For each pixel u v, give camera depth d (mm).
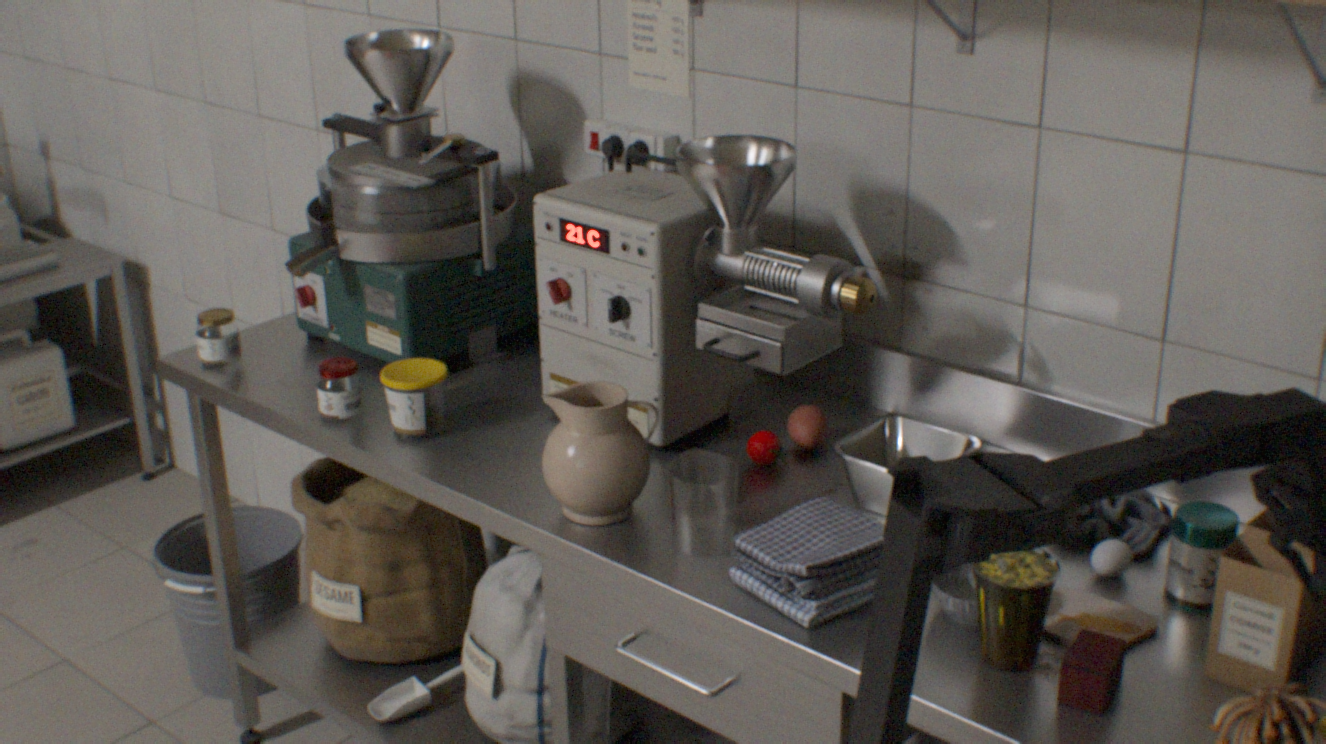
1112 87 1958
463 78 2789
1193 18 1862
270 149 3274
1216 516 1790
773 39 2295
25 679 3130
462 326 2510
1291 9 1782
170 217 3641
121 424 3875
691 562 1929
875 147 2230
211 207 3504
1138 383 2060
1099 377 2097
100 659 3189
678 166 2066
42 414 3741
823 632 1777
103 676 3132
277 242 3365
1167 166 1941
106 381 3934
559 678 2162
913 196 2212
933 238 2210
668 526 2016
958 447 2065
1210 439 1172
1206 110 1885
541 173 2726
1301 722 1495
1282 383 1925
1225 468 1193
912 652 1116
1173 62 1895
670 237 2093
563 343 2270
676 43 2422
